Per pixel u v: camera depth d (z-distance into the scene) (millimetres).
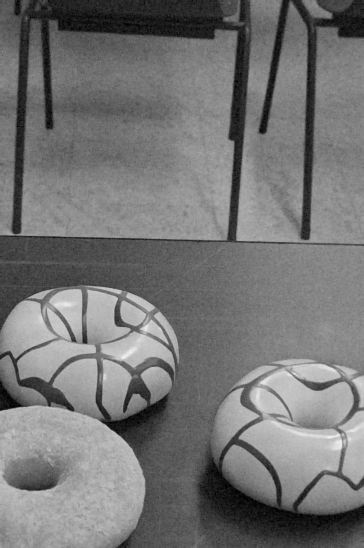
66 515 483
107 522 486
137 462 521
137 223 2574
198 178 2756
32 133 2933
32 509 483
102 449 517
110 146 2883
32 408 539
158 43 3462
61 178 2738
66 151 2854
